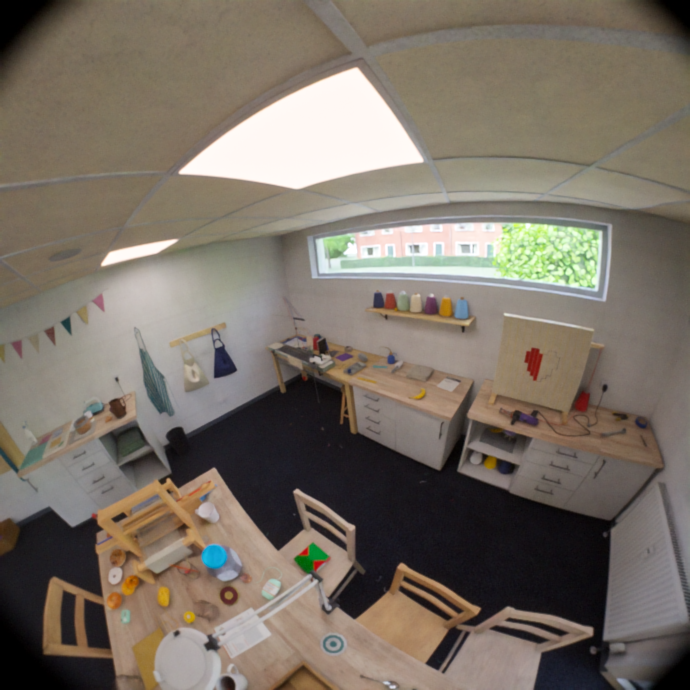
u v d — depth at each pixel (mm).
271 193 991
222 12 80
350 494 1831
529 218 1325
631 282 893
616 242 893
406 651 467
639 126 152
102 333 1621
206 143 382
